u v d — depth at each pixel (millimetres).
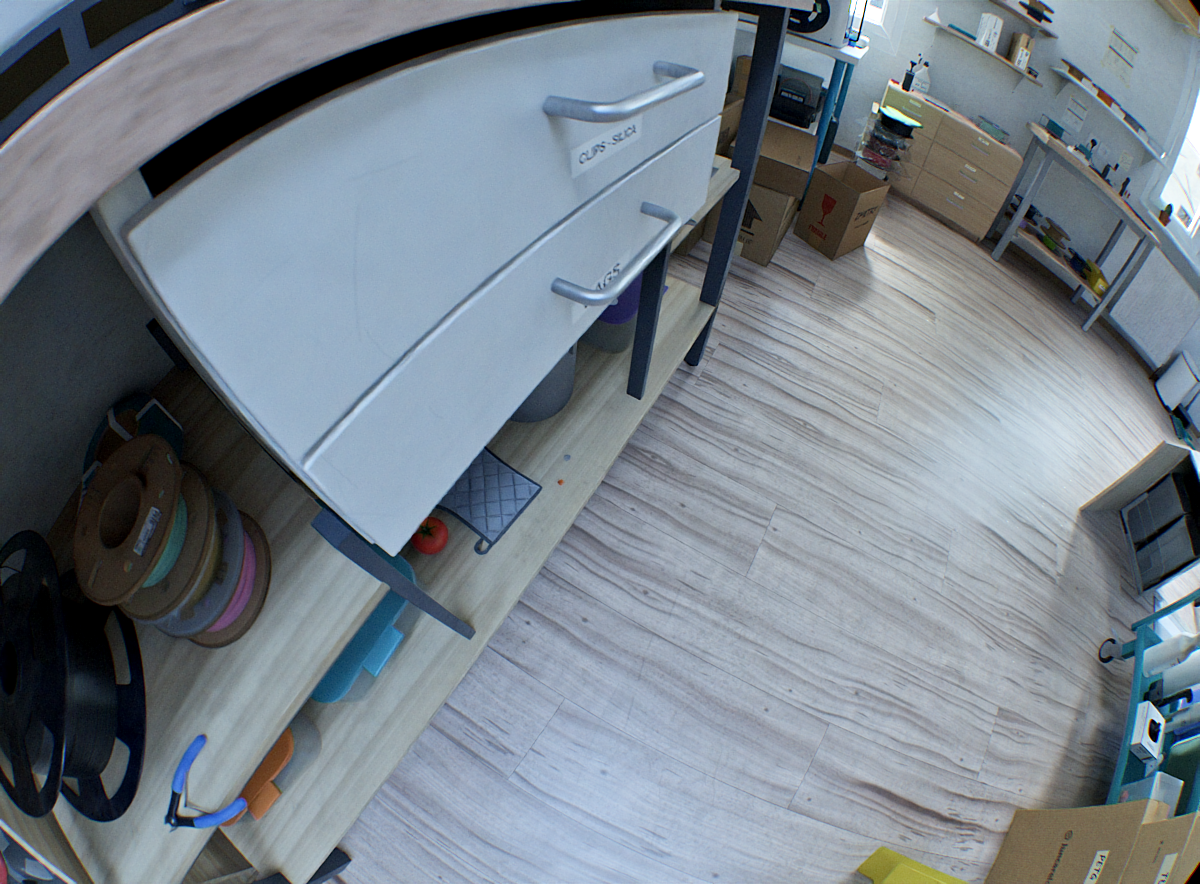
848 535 915
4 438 239
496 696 751
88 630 239
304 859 396
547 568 887
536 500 728
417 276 170
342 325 148
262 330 118
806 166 1108
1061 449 1037
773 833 591
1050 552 845
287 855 394
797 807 615
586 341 912
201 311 96
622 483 989
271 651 290
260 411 131
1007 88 1152
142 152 53
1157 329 1116
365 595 321
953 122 1356
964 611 794
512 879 556
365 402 179
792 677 759
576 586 868
